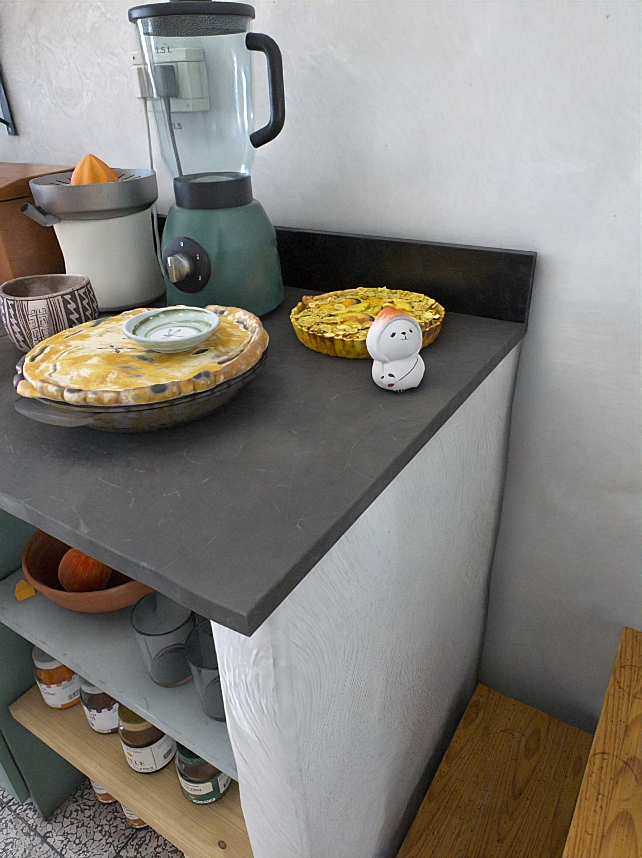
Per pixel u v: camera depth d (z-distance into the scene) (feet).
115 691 2.436
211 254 2.539
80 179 2.746
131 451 1.806
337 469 1.683
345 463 1.708
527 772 3.039
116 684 2.462
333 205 2.946
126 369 1.865
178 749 2.644
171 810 2.736
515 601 3.410
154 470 1.711
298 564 1.370
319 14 2.584
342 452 1.759
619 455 2.711
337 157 2.827
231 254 2.553
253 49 2.286
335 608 1.645
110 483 1.663
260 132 2.414
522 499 3.089
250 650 1.525
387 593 1.990
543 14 2.159
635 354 2.485
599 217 2.339
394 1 2.403
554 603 3.269
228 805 2.746
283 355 2.401
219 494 1.600
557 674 3.477
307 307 2.634
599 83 2.157
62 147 3.787
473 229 2.626
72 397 1.743
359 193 2.846
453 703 3.356
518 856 2.715
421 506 2.066
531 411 2.848
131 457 1.776
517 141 2.382
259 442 1.824
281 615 1.429
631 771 2.213
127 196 2.676
